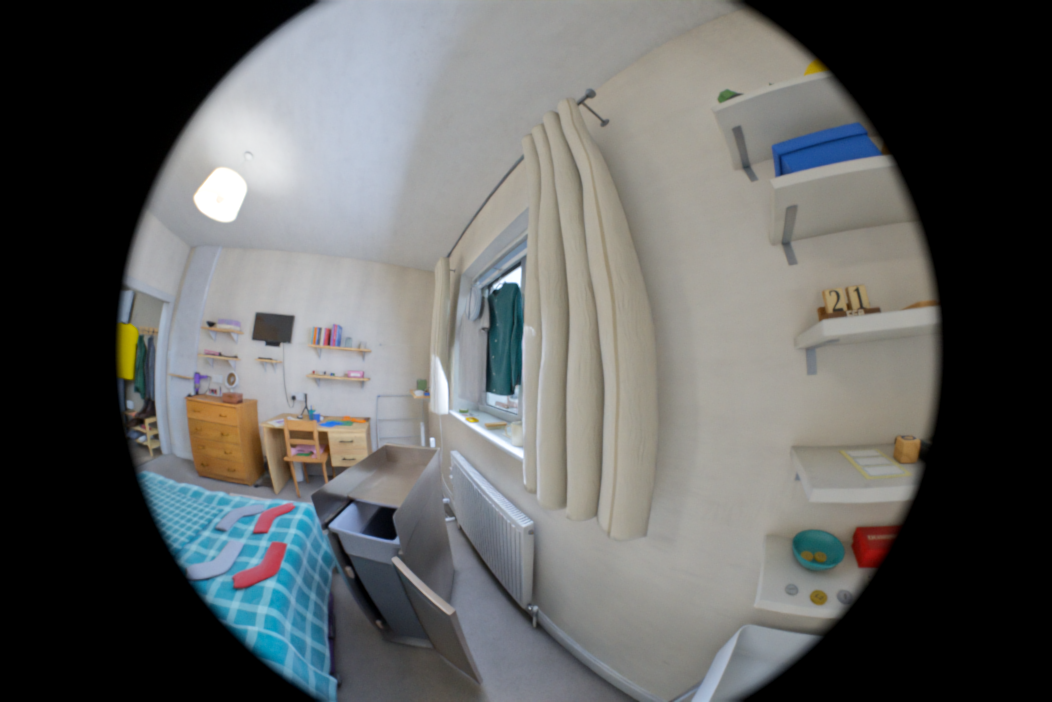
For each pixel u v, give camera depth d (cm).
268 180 52.4
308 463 142.9
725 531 21.4
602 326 36.1
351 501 53.3
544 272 48.0
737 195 23.8
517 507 76.7
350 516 46.7
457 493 121.0
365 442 152.4
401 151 81.6
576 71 42.5
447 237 184.5
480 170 108.4
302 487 114.5
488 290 171.2
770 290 21.9
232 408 74.6
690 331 35.0
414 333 239.7
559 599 48.8
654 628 20.7
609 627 29.8
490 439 91.8
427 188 118.3
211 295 70.5
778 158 9.8
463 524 113.1
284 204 80.8
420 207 137.2
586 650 30.2
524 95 57.4
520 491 75.9
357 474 62.3
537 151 54.9
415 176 104.7
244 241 88.4
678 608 20.0
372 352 207.6
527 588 57.6
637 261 36.3
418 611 30.2
